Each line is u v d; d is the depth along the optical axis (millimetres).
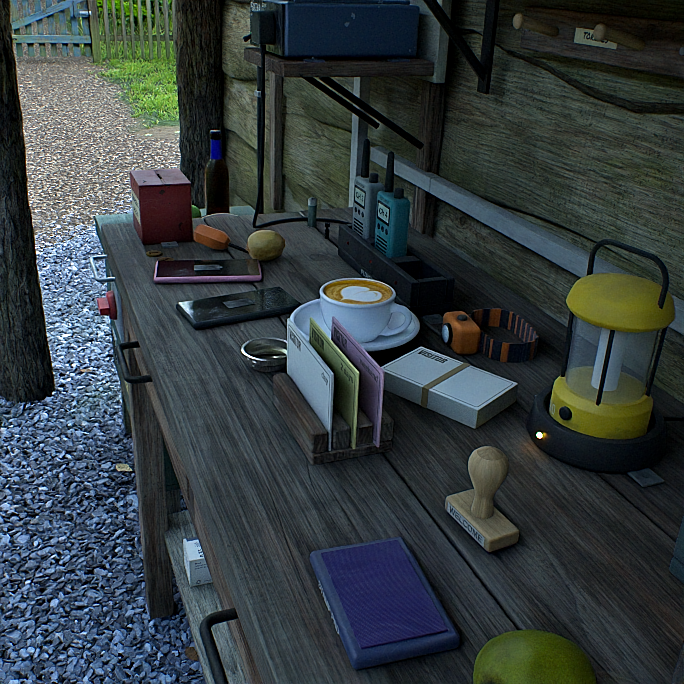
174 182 1236
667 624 561
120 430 2299
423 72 1210
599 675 518
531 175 1092
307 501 674
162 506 1538
